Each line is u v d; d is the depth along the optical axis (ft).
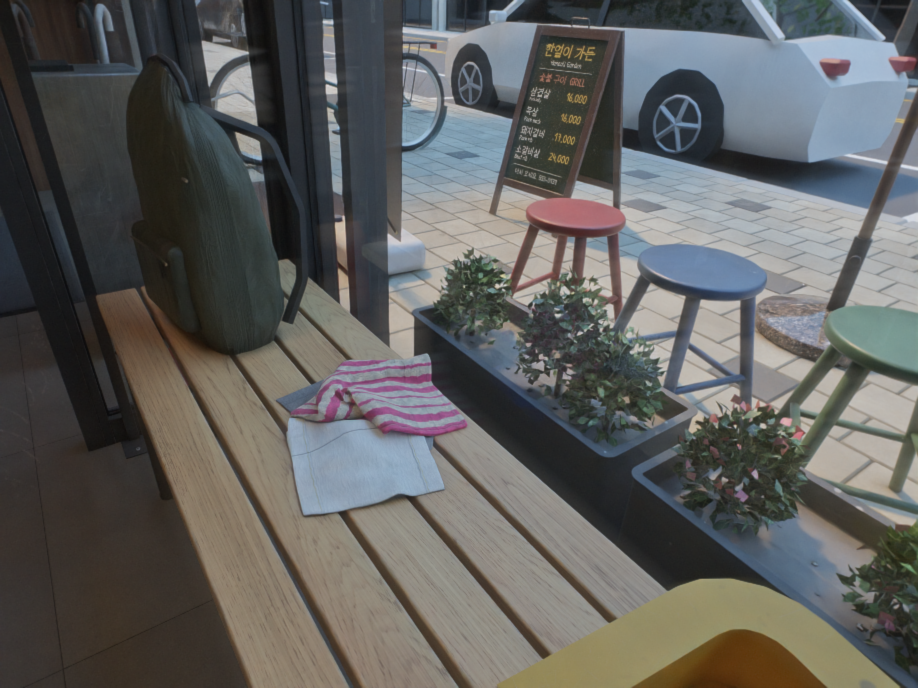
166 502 4.214
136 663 3.199
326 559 2.063
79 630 3.350
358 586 1.973
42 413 5.035
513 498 2.354
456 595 1.958
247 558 2.054
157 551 3.843
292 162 4.321
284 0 3.825
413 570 2.038
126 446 4.694
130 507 4.160
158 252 2.943
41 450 4.634
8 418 4.959
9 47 3.309
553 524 2.244
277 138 4.383
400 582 1.994
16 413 5.021
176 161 2.695
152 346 3.251
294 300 3.297
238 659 1.774
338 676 1.709
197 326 3.097
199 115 2.698
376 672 1.723
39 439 4.745
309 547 2.105
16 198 3.661
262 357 3.197
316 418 2.599
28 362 5.706
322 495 2.306
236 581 1.972
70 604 3.489
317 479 2.370
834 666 1.222
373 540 2.144
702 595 1.366
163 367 3.075
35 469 4.450
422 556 2.091
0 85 3.436
